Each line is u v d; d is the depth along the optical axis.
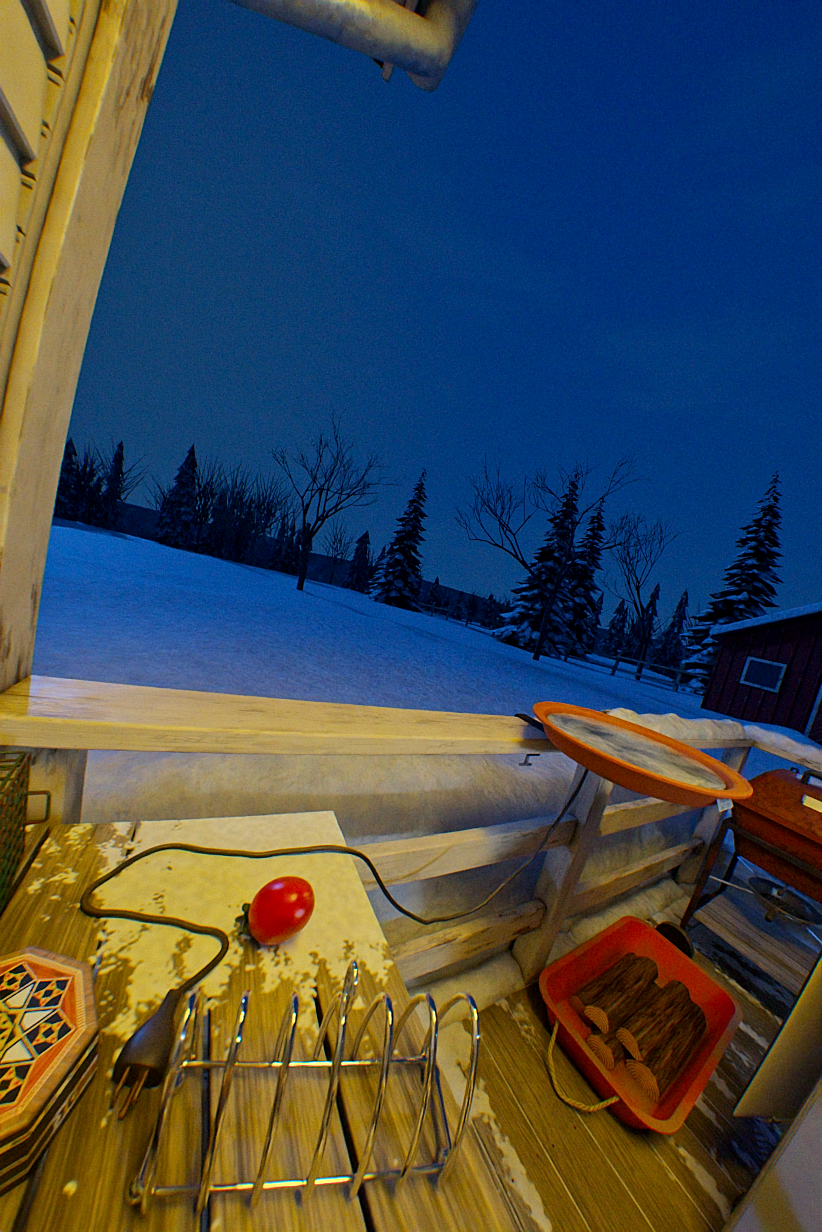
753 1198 0.515
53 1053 0.184
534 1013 1.008
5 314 0.296
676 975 1.187
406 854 0.738
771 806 1.156
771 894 1.280
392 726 0.639
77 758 0.444
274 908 0.319
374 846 0.725
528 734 0.803
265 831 0.489
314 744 0.532
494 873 1.177
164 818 0.821
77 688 0.458
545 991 0.977
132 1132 0.190
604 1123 0.758
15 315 0.309
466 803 1.220
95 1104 0.196
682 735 1.192
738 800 1.222
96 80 0.296
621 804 1.226
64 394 0.397
